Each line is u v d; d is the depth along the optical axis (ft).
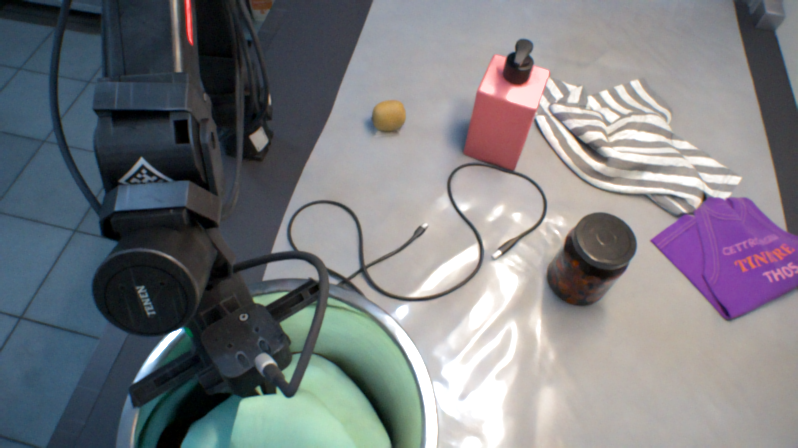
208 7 1.715
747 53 2.989
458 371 1.971
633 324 2.092
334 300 1.657
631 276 2.205
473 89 2.745
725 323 2.107
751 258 2.192
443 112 2.652
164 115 1.125
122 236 1.102
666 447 1.850
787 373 2.005
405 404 1.590
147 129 1.112
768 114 2.738
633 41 2.996
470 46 2.916
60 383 4.580
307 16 3.011
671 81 2.831
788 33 2.965
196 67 1.259
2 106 6.240
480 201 2.367
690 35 3.047
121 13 1.139
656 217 2.365
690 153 2.552
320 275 1.107
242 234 2.248
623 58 2.913
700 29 3.080
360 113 2.623
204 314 1.279
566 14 3.097
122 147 1.106
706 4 3.197
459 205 2.357
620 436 1.866
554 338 2.049
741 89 2.823
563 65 2.861
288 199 2.350
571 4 3.149
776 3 3.060
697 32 3.064
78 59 6.696
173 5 1.154
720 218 2.270
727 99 2.775
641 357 2.022
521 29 3.011
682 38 3.029
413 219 2.314
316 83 2.732
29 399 4.498
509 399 1.919
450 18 3.040
